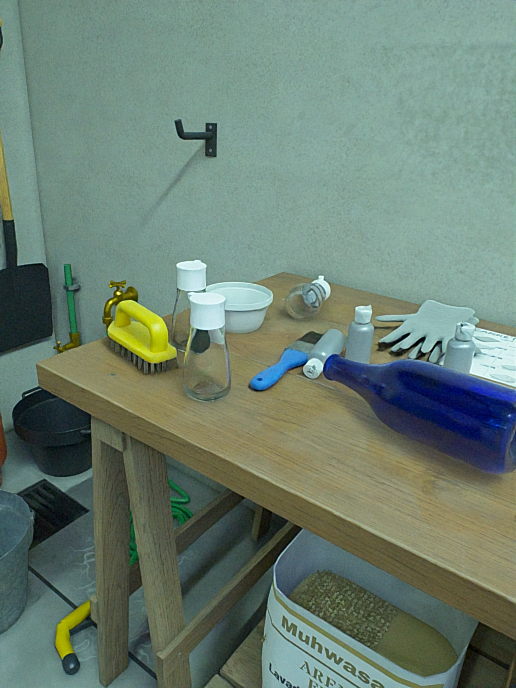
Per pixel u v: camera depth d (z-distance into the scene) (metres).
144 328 0.848
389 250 1.143
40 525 1.597
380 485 0.568
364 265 1.190
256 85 1.214
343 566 0.994
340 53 1.076
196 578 1.426
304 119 1.168
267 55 1.174
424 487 0.567
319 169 1.184
